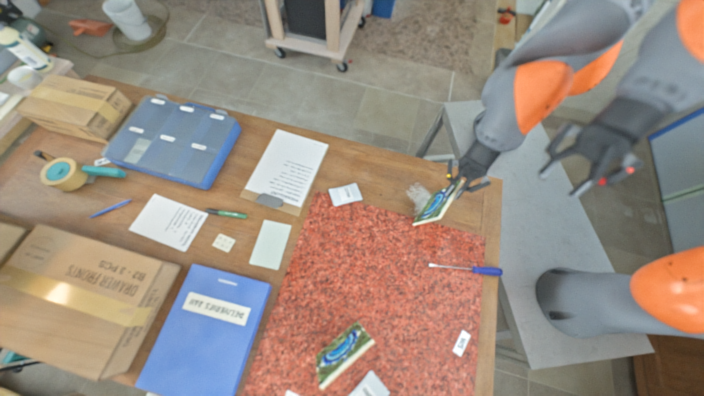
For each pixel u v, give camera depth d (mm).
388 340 717
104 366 602
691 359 1138
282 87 2068
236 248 806
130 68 2098
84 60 2116
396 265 797
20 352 608
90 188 868
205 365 657
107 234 810
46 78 909
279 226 837
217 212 832
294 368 685
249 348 691
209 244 808
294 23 1923
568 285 815
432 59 2242
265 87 2063
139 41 2221
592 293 737
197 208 853
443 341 720
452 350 712
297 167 920
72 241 711
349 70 2163
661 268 559
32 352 608
